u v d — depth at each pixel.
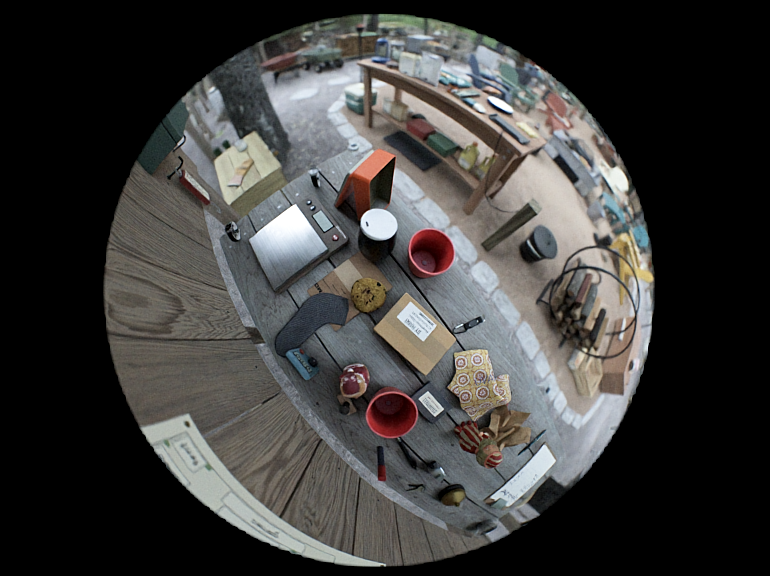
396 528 0.233
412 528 0.256
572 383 1.261
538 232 1.225
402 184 1.564
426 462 0.413
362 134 1.704
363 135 1.700
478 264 1.445
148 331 0.140
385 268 0.512
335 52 1.749
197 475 0.077
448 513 0.359
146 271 0.172
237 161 1.045
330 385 0.453
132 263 0.135
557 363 1.306
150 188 0.200
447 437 0.429
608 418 1.082
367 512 0.247
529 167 1.737
